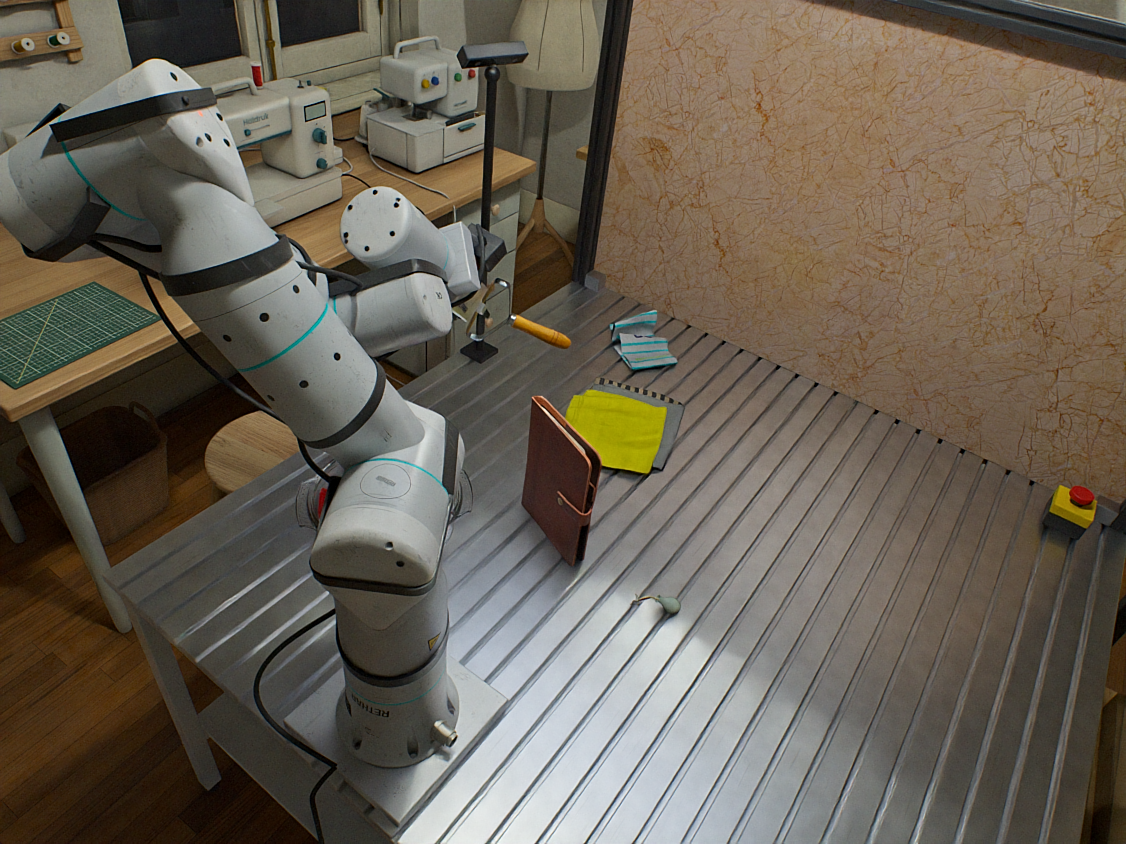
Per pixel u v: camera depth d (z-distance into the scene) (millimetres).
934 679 1170
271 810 1579
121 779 1592
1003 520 1459
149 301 1603
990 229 1388
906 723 1106
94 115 585
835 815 1005
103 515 1958
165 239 646
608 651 1145
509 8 3065
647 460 1445
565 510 1200
